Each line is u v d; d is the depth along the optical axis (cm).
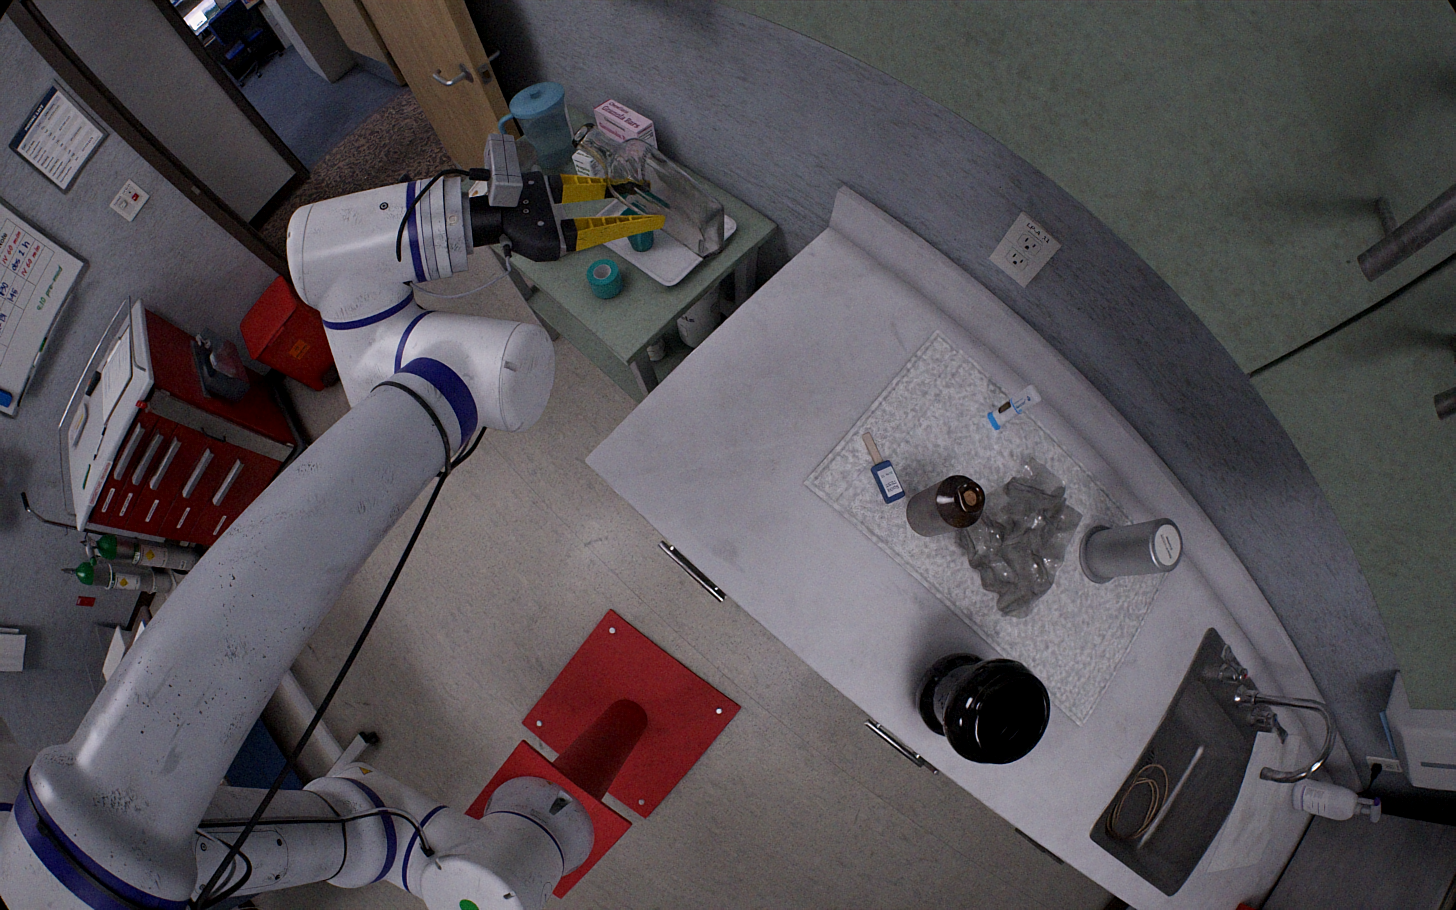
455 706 146.6
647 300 93.2
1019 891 125.7
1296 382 16.4
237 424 121.2
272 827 26.6
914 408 75.8
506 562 159.5
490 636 153.2
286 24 186.5
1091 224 48.2
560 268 95.5
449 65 94.6
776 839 136.4
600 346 145.6
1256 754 57.2
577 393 174.0
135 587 126.6
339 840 35.0
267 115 243.2
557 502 164.5
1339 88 5.8
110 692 10.0
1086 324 60.6
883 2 19.9
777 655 152.5
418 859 44.0
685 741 144.3
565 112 90.7
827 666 67.0
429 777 139.2
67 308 63.5
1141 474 67.9
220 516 130.4
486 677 149.6
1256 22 7.1
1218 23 8.6
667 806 139.6
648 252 95.6
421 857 44.3
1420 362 8.2
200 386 108.0
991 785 61.4
